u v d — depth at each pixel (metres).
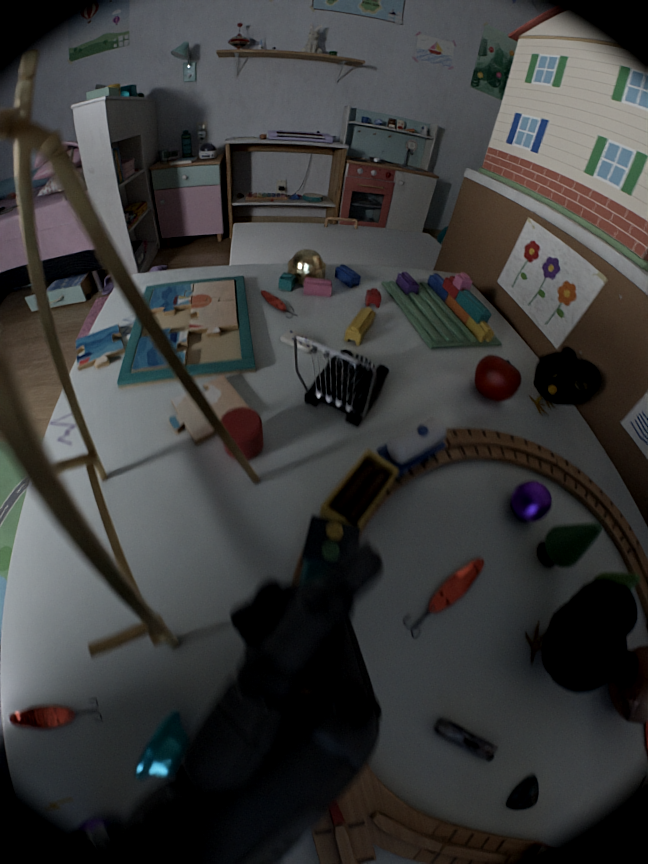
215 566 0.240
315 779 0.054
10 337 1.216
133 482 0.275
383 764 0.159
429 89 1.531
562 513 0.301
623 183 0.274
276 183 2.010
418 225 2.158
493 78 1.416
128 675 0.177
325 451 0.321
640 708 0.130
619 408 0.354
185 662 0.192
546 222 0.419
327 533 0.199
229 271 0.538
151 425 0.316
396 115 1.695
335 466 0.312
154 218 1.676
